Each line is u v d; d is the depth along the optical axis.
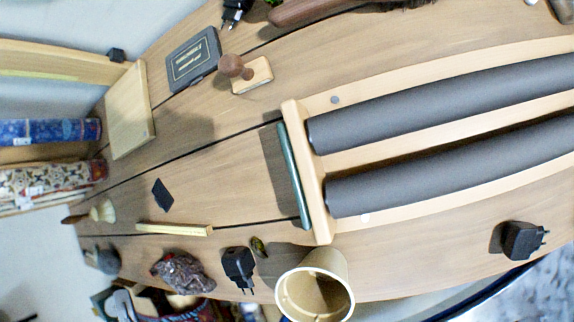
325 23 0.253
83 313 0.679
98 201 0.575
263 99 0.303
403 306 0.685
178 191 0.395
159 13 0.324
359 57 0.243
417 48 0.210
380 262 0.260
